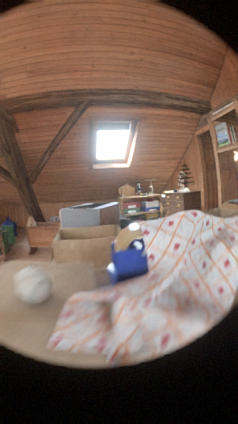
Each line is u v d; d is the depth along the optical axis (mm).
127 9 1076
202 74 1721
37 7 973
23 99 1930
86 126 2518
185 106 2083
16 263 399
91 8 1071
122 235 371
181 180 3269
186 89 1975
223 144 1178
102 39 1423
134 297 216
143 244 409
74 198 4304
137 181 3747
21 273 250
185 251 266
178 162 3422
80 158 3105
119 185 3980
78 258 780
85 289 283
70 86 1936
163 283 223
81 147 2878
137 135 2729
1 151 2038
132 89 2020
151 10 1055
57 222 2711
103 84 1950
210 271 242
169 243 301
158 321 160
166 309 178
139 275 334
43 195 4070
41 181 3585
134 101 2054
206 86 1881
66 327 164
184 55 1522
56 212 4404
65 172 3405
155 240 322
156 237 325
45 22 1160
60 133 2289
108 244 807
